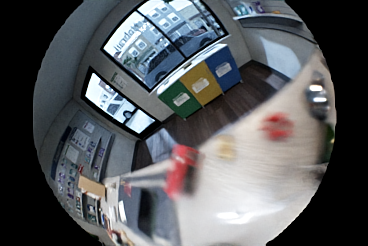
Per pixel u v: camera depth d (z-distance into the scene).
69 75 0.664
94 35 0.614
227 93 1.456
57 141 0.500
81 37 0.377
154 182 0.206
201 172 0.159
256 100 1.028
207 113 1.512
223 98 1.458
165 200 0.154
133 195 0.218
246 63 1.386
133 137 2.378
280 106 0.115
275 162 0.083
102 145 1.551
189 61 1.318
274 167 0.080
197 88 1.333
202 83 1.288
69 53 0.351
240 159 0.128
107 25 0.608
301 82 0.080
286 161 0.069
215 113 1.403
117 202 0.245
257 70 1.232
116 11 0.481
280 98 0.120
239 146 0.142
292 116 0.089
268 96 0.913
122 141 2.128
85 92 1.279
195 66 1.118
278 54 0.604
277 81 0.869
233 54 1.277
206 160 0.168
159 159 1.608
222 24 0.939
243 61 1.363
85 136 1.242
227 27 0.940
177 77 1.220
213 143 0.181
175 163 0.144
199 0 0.630
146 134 2.426
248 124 0.151
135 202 0.193
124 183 0.291
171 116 2.047
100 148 1.467
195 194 0.135
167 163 0.225
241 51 1.229
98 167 1.122
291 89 0.103
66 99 0.887
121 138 2.150
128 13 0.619
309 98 0.051
